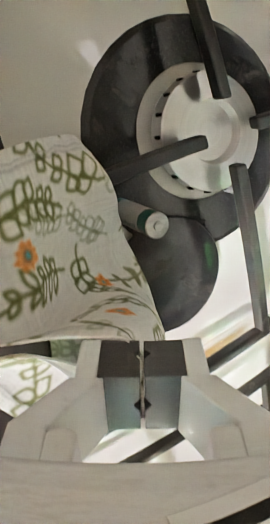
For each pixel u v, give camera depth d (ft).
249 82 0.897
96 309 0.490
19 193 0.457
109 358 0.295
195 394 0.260
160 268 0.885
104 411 0.283
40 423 0.223
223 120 0.851
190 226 0.901
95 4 0.685
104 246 0.698
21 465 0.166
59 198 0.553
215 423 0.244
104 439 0.995
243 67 0.877
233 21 0.836
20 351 0.570
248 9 0.846
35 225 0.485
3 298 0.453
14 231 0.446
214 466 0.166
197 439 0.270
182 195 0.900
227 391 0.252
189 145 0.722
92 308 0.524
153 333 0.432
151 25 0.743
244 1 0.834
